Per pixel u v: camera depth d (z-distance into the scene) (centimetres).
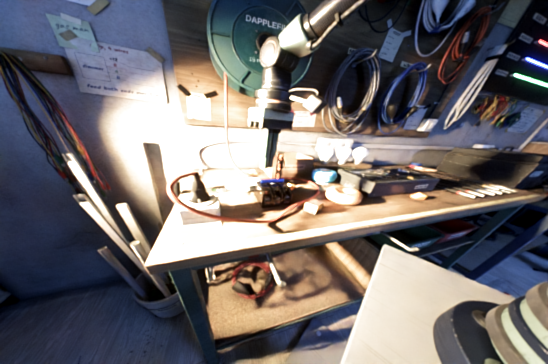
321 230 31.2
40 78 41.9
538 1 69.3
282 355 62.4
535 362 13.0
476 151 82.1
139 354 60.3
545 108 116.9
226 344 53.8
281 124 29.3
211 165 67.5
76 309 72.8
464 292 26.3
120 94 47.6
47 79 42.3
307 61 44.7
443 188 59.2
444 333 18.8
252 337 56.2
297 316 61.8
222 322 58.4
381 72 65.6
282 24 38.9
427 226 71.0
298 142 73.6
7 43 37.7
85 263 75.1
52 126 47.3
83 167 51.7
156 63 46.4
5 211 55.2
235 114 58.2
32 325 66.5
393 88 65.6
